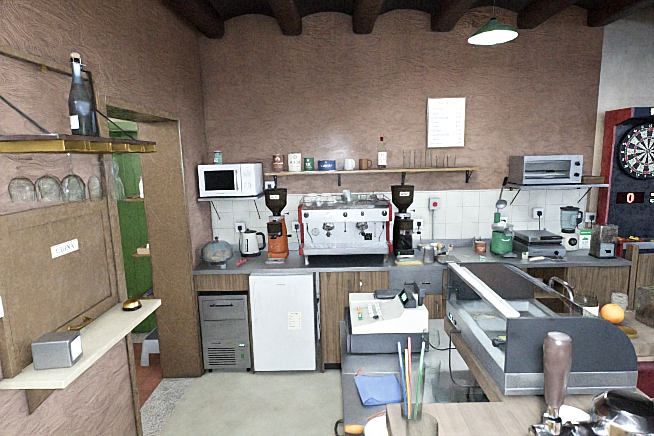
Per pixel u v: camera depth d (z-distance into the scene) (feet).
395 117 11.317
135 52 7.443
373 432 4.088
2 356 4.278
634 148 10.905
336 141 11.447
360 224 10.208
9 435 4.390
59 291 5.169
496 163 11.492
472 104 11.232
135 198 10.297
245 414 8.902
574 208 10.822
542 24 10.865
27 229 4.653
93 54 6.118
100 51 6.307
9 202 4.466
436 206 11.496
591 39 10.912
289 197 11.696
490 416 3.328
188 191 10.010
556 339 1.603
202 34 11.016
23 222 4.563
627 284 9.965
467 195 11.621
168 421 8.729
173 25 9.288
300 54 11.070
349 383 5.001
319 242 10.758
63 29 5.439
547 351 1.628
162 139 9.455
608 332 3.450
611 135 10.903
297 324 10.213
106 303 6.180
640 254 9.842
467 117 11.292
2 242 4.266
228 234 11.901
